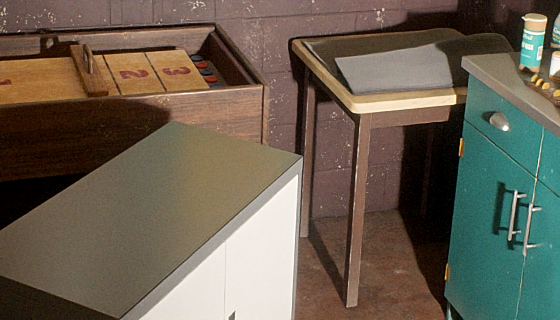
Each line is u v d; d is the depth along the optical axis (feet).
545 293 9.501
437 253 13.055
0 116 9.334
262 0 12.233
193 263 6.564
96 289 6.092
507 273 10.134
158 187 7.360
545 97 9.497
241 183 7.499
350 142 13.443
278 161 7.887
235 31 12.251
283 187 7.768
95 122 9.689
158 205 7.108
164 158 7.813
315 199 13.570
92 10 11.518
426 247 13.180
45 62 10.875
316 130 13.181
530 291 9.750
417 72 11.275
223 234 6.905
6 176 9.564
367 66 11.217
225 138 8.227
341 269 12.546
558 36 10.432
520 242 9.847
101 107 9.656
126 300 6.002
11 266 6.276
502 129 9.893
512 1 11.979
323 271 12.477
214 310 7.013
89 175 7.471
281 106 12.860
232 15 12.161
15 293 6.171
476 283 10.771
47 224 6.774
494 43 11.698
